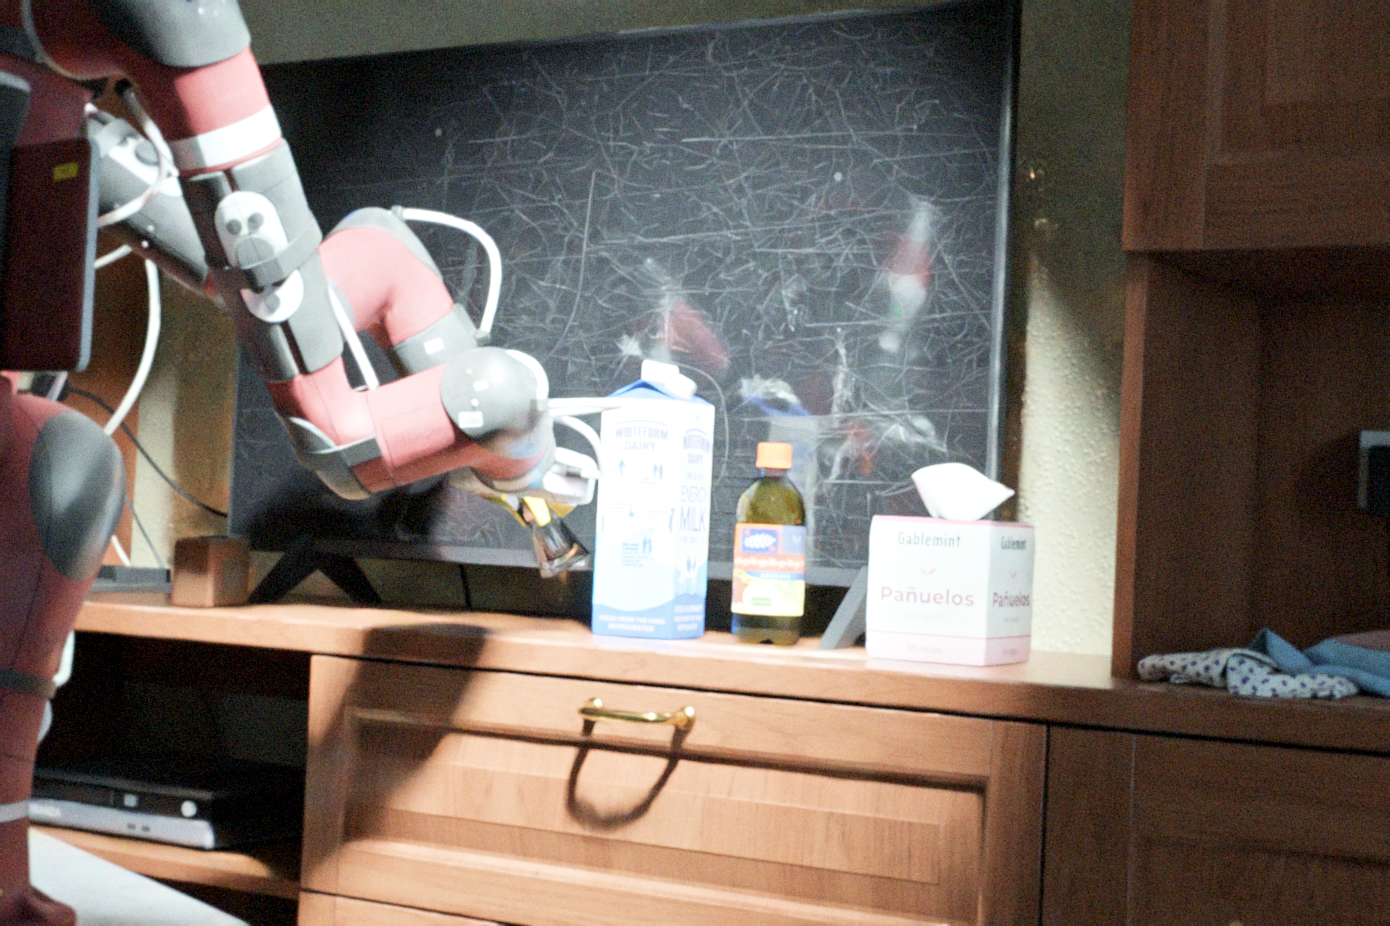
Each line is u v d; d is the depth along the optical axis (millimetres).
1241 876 1641
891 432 2114
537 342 2339
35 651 1537
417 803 2044
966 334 2078
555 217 2335
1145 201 1816
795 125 2187
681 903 1888
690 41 2256
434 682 2039
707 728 1883
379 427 1833
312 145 2519
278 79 2551
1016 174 2305
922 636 1911
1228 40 1794
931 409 2094
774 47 2204
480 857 2010
